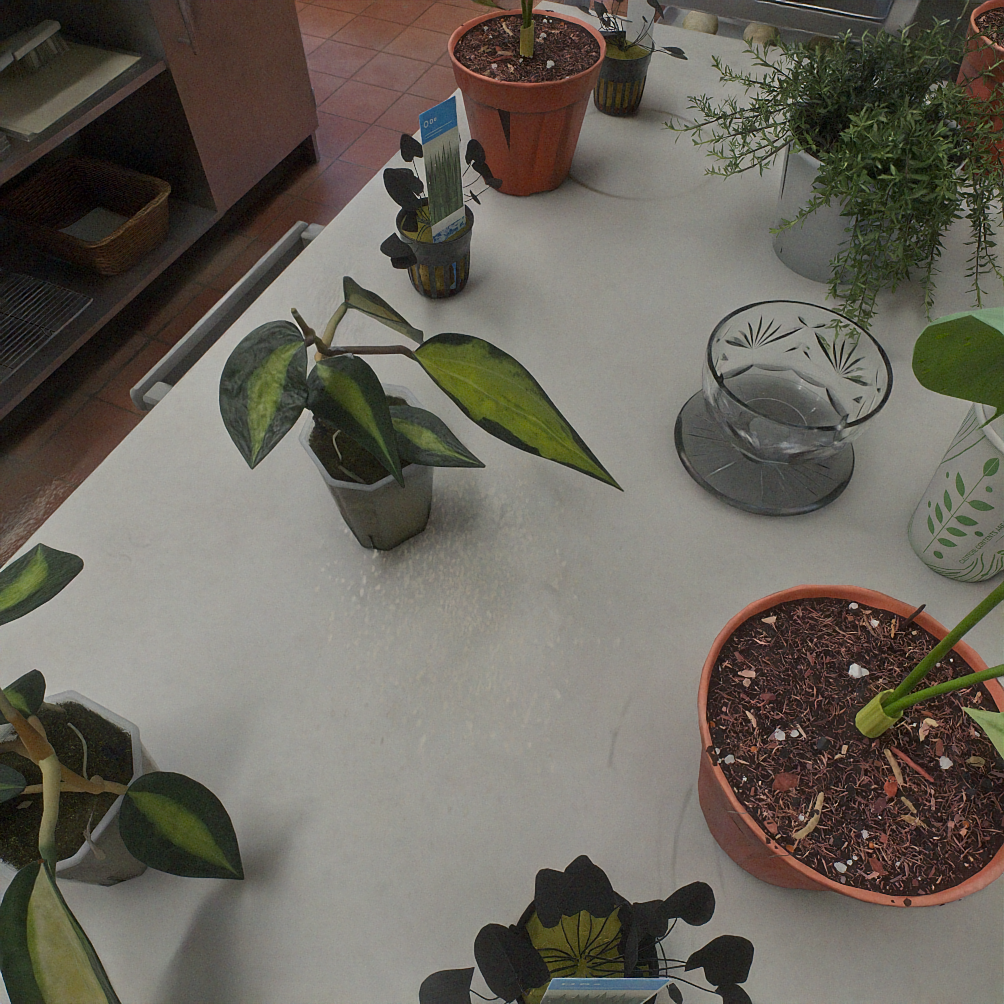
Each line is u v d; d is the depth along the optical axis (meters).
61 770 0.269
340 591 0.436
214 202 1.848
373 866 0.354
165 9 1.535
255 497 0.473
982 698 0.301
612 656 0.413
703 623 0.424
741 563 0.446
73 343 1.610
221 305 0.591
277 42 1.855
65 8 1.593
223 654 0.414
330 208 2.071
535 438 0.384
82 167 1.823
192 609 0.429
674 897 0.258
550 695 0.401
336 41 2.610
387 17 2.709
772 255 0.605
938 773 0.284
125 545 0.453
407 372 0.533
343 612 0.428
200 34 1.636
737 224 0.628
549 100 0.568
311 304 0.573
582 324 0.561
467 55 0.594
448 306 0.572
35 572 0.286
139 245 1.732
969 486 0.387
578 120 0.609
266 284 0.626
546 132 0.596
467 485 0.477
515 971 0.250
